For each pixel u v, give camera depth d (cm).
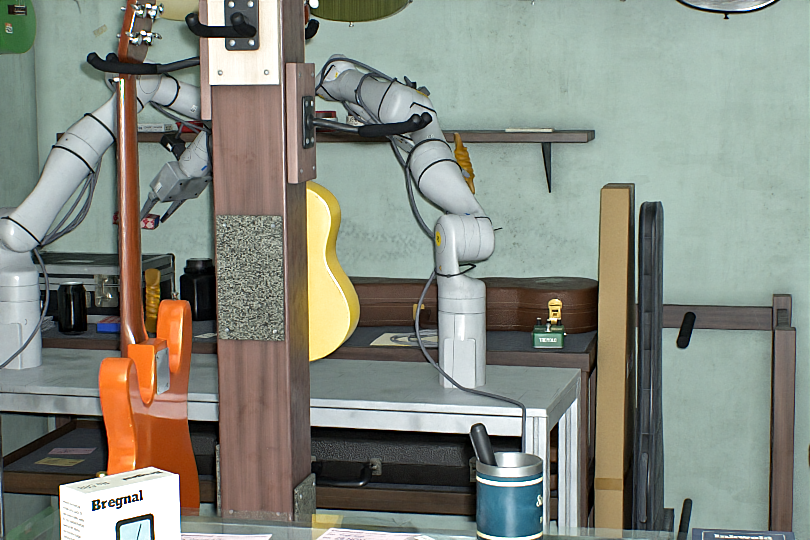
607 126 395.3
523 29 396.7
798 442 394.9
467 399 303.1
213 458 375.9
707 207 392.6
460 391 310.6
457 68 401.3
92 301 390.7
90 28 420.0
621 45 392.2
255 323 234.7
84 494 143.6
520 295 373.9
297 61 236.5
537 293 371.0
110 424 234.9
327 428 380.2
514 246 403.7
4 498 411.4
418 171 326.9
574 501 332.4
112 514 145.5
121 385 231.8
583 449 350.0
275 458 237.4
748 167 389.4
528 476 171.3
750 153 388.9
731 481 399.5
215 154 233.6
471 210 317.8
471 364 313.1
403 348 355.0
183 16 400.2
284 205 232.4
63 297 374.5
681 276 395.9
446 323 313.7
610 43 392.7
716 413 398.2
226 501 239.8
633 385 381.1
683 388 399.2
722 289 394.2
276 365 235.6
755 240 391.2
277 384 235.9
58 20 421.6
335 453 369.5
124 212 241.0
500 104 400.1
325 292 250.3
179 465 253.9
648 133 393.4
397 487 365.1
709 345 396.5
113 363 232.7
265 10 227.8
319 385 317.7
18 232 333.7
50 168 338.9
